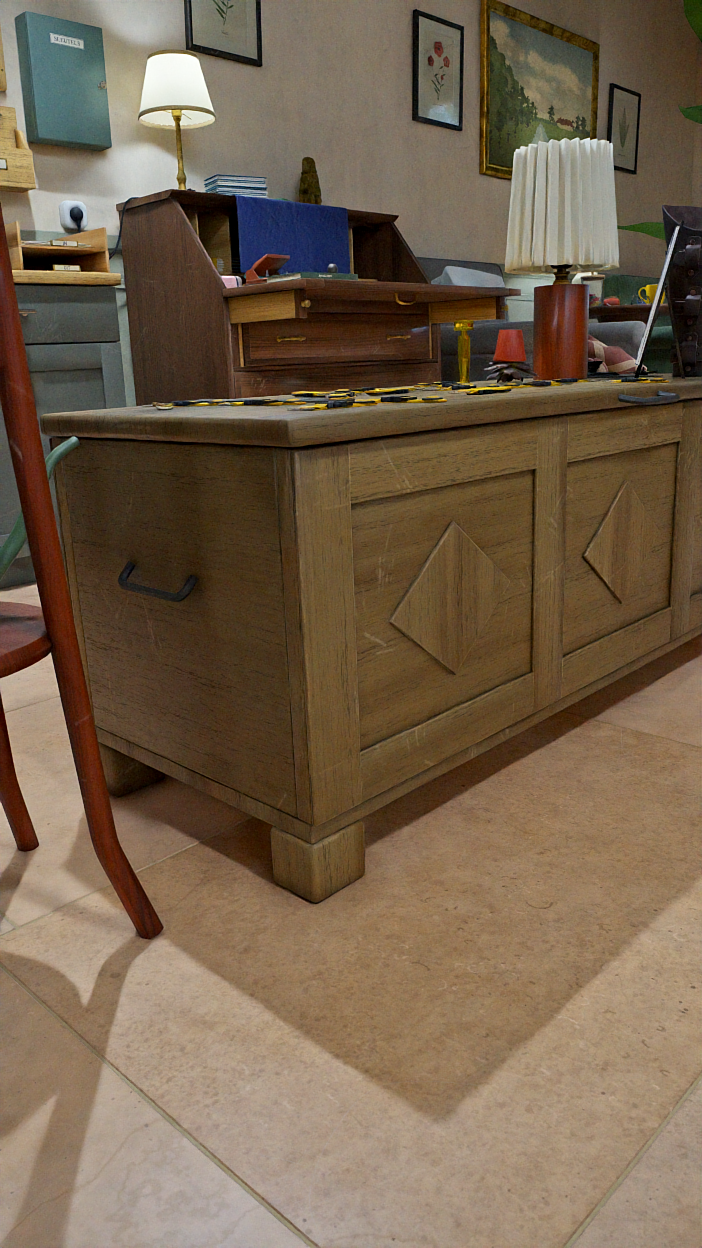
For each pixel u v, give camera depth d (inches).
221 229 116.81
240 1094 27.74
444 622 40.32
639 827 42.54
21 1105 27.51
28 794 48.37
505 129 165.55
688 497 56.12
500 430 40.91
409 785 40.82
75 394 95.68
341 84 137.11
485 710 43.80
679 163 215.64
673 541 55.86
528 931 35.20
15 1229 23.32
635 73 195.46
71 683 32.64
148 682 42.87
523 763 49.78
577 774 48.20
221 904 37.83
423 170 153.08
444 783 47.85
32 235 106.65
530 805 45.11
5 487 91.91
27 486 30.57
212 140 122.69
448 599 40.25
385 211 148.34
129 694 44.39
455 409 37.60
